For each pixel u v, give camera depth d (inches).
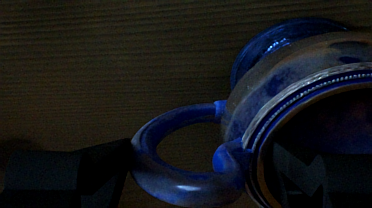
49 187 8.76
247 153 11.49
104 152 10.41
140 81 13.85
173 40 13.50
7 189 8.77
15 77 13.45
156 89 13.99
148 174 10.80
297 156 10.20
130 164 11.16
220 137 12.30
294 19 13.55
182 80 13.97
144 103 14.12
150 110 14.22
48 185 8.76
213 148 14.91
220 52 13.77
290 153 10.43
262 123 11.43
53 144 14.32
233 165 11.05
